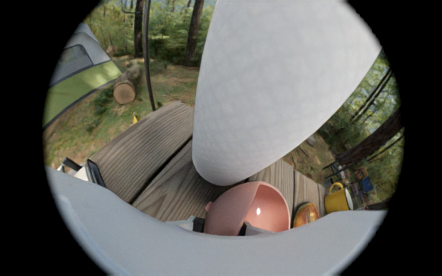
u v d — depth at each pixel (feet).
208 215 0.243
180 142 0.575
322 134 10.271
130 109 3.350
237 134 0.169
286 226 0.251
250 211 0.387
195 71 9.760
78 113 1.660
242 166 0.243
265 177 0.584
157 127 0.587
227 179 0.357
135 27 6.660
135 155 0.410
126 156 0.381
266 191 0.380
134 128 0.510
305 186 0.611
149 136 0.521
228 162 0.246
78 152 1.104
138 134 0.497
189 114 0.773
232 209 0.201
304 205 0.444
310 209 0.391
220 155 0.240
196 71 9.869
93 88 2.831
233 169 0.268
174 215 0.307
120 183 0.283
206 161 0.315
